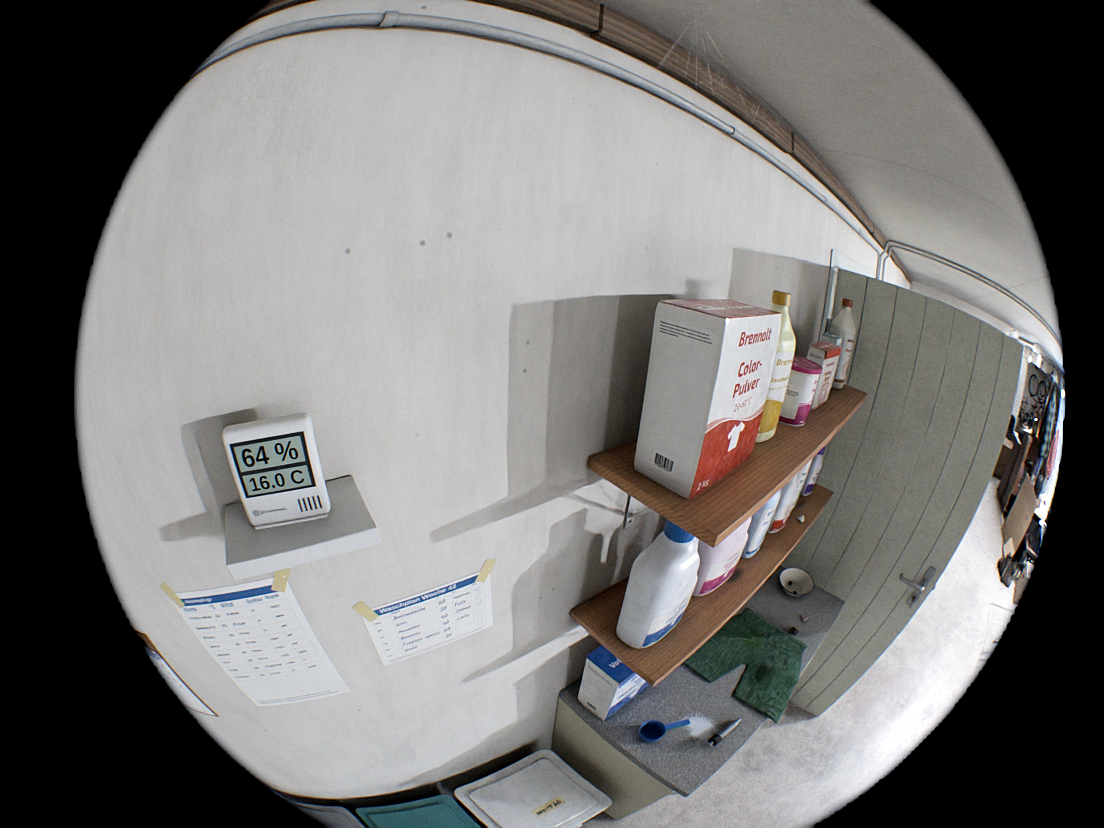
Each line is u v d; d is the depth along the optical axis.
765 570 0.870
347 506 0.345
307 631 0.397
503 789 0.749
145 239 0.164
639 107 0.467
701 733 0.754
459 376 0.448
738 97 0.557
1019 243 0.396
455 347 0.433
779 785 0.920
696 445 0.508
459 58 0.304
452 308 0.416
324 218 0.297
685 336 0.490
